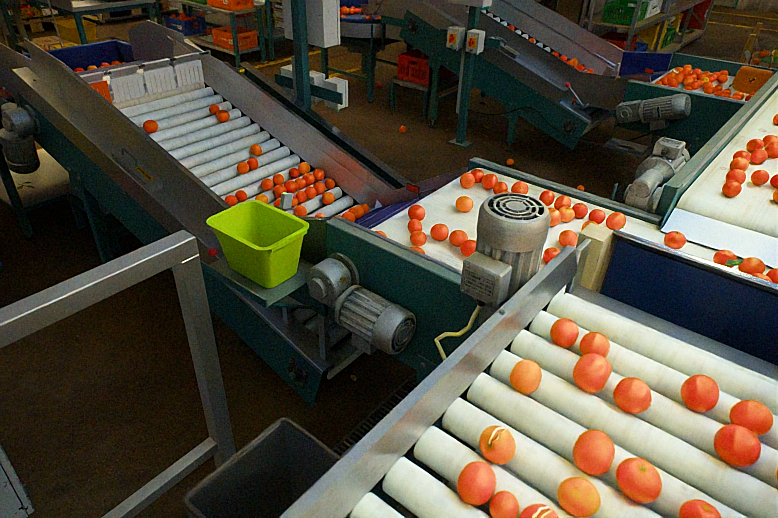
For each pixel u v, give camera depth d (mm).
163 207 2280
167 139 2780
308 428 2260
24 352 2576
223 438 1359
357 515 761
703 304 1238
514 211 1067
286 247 1658
